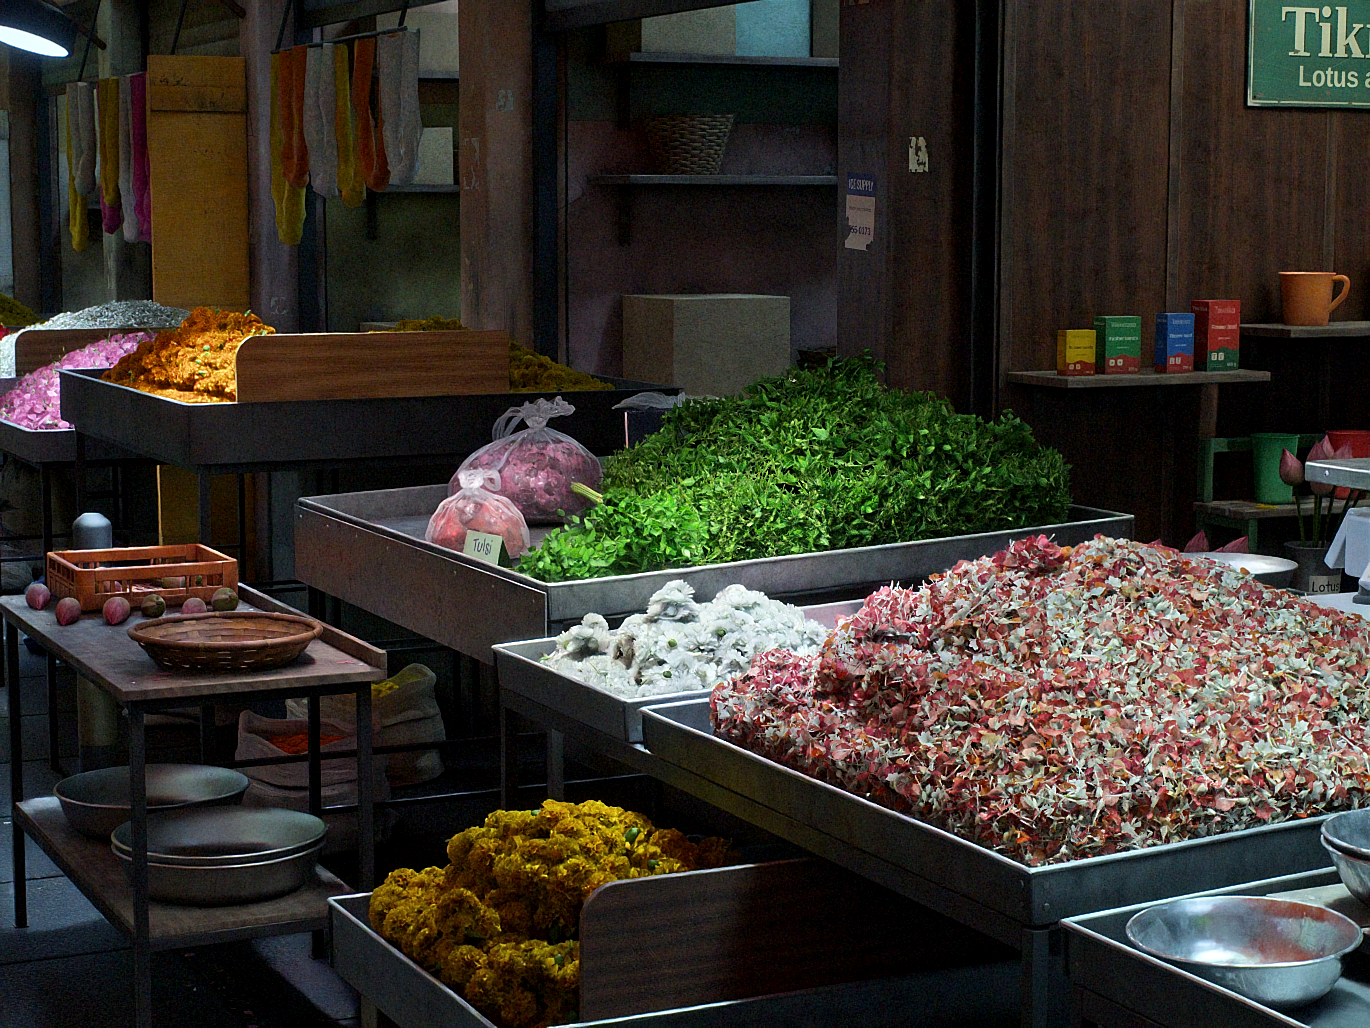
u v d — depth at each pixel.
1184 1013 2.288
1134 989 2.355
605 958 2.927
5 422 7.004
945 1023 3.096
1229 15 5.594
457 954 3.024
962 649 3.036
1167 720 2.753
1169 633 2.890
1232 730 2.749
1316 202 5.754
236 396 5.582
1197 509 5.647
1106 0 5.451
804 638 3.678
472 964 3.024
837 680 3.125
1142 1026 2.352
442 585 4.331
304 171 8.106
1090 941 2.414
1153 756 2.689
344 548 4.801
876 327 5.349
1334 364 5.826
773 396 4.475
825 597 4.175
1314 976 2.295
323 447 5.670
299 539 5.056
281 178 8.432
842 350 5.485
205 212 9.393
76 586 5.104
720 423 4.529
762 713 3.110
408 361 5.740
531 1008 3.003
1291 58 5.663
